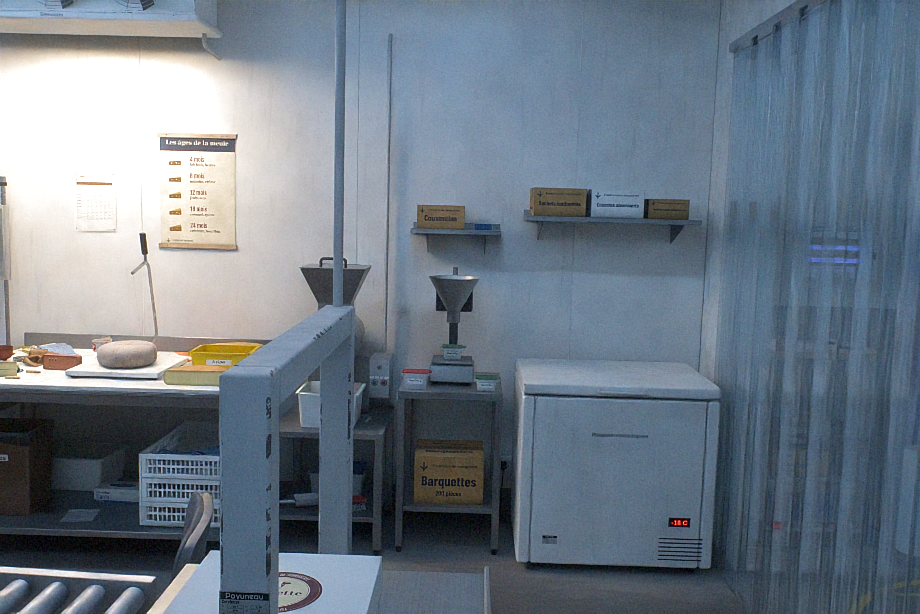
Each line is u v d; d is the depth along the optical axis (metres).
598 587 3.770
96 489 4.098
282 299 4.533
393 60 4.380
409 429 4.522
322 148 4.438
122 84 4.422
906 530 4.044
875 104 4.344
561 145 4.411
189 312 4.551
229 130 4.438
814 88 4.353
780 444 4.363
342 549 1.913
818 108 4.364
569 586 3.772
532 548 3.897
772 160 4.006
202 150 4.450
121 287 4.543
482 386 4.022
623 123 4.392
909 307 4.260
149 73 4.413
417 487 4.126
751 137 3.996
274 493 1.152
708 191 4.423
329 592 1.567
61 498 4.141
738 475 4.182
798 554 4.200
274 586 1.169
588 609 3.558
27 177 4.487
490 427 4.589
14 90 4.437
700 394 3.796
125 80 4.419
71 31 4.175
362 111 4.413
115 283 4.541
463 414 4.584
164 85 4.418
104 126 4.448
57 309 4.564
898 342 4.492
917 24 4.307
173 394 3.639
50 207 4.502
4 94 4.440
